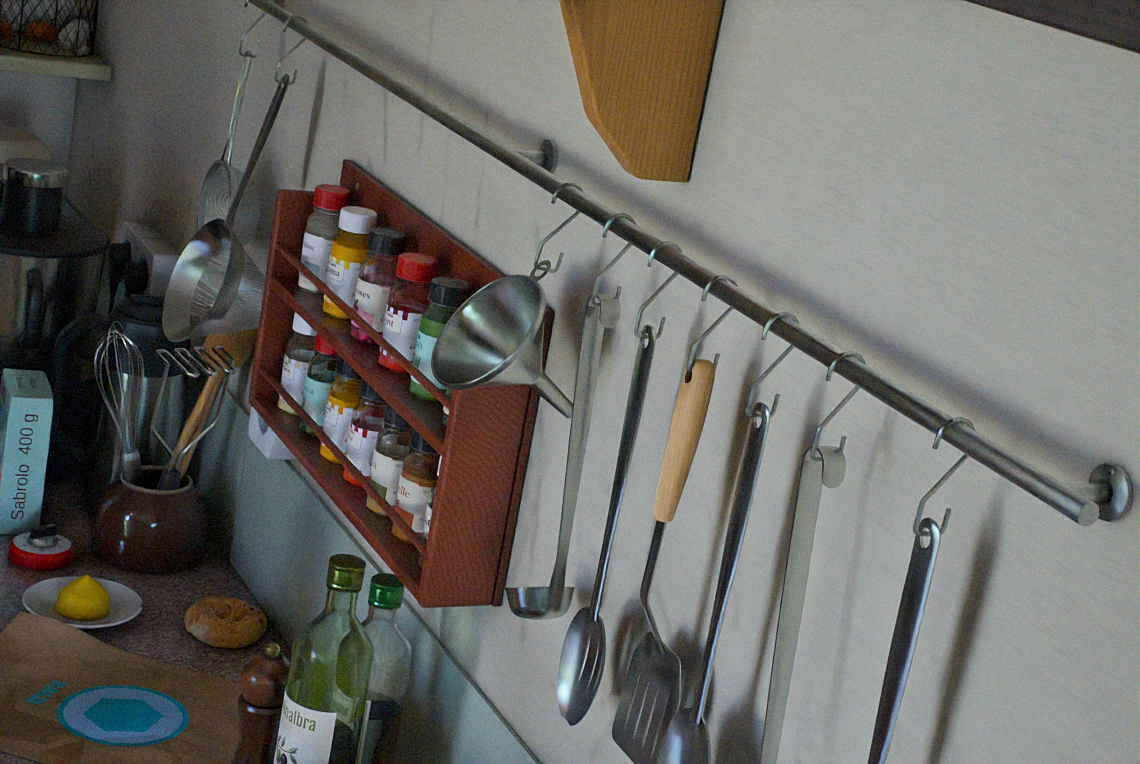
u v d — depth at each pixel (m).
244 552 2.363
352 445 1.934
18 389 2.349
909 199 1.267
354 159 2.099
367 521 1.867
